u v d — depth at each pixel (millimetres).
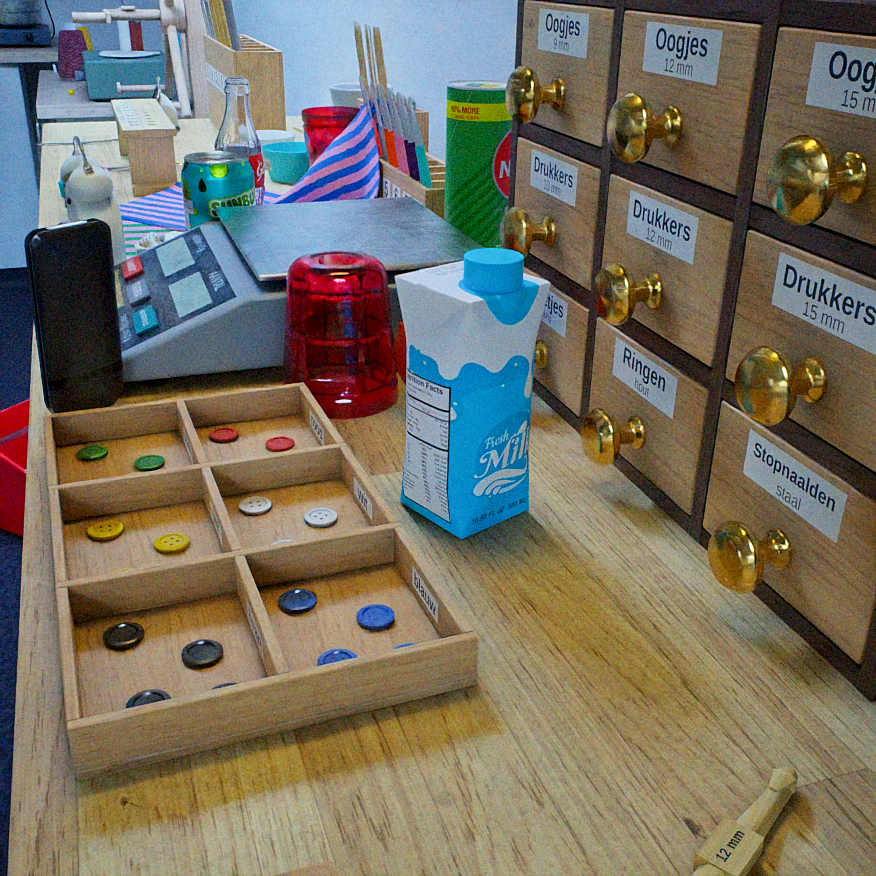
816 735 411
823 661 455
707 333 509
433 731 409
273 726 404
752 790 383
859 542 423
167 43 2418
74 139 891
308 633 459
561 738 407
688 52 492
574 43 601
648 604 493
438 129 1364
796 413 451
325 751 398
